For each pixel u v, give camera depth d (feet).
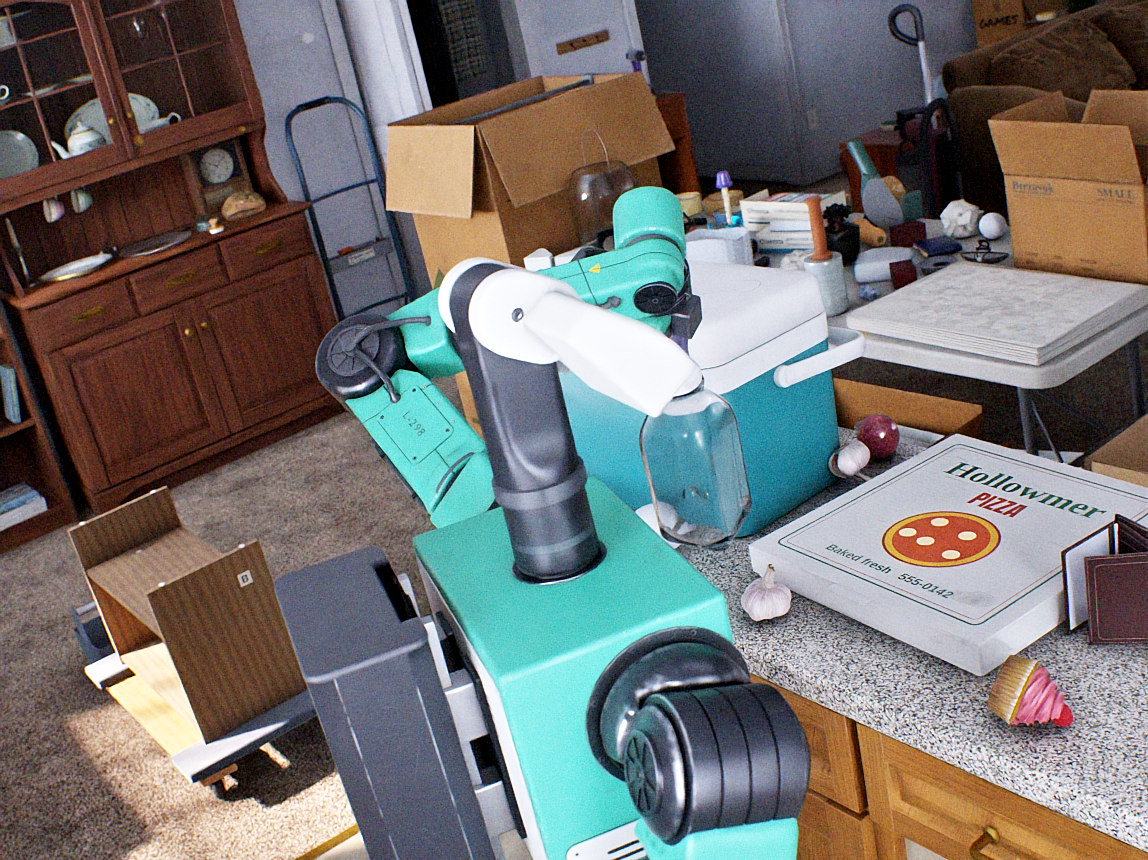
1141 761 3.869
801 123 23.406
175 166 17.035
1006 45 17.488
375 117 18.537
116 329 15.616
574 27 20.323
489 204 12.858
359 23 17.906
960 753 4.180
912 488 5.479
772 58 23.113
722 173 12.296
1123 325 8.442
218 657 9.881
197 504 15.853
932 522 5.181
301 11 17.725
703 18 24.306
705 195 24.634
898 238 10.837
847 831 5.012
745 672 2.945
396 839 2.940
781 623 5.030
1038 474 5.349
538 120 12.759
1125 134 8.504
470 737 3.054
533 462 2.991
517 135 12.627
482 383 2.925
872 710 4.464
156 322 15.891
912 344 8.895
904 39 15.719
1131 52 17.614
